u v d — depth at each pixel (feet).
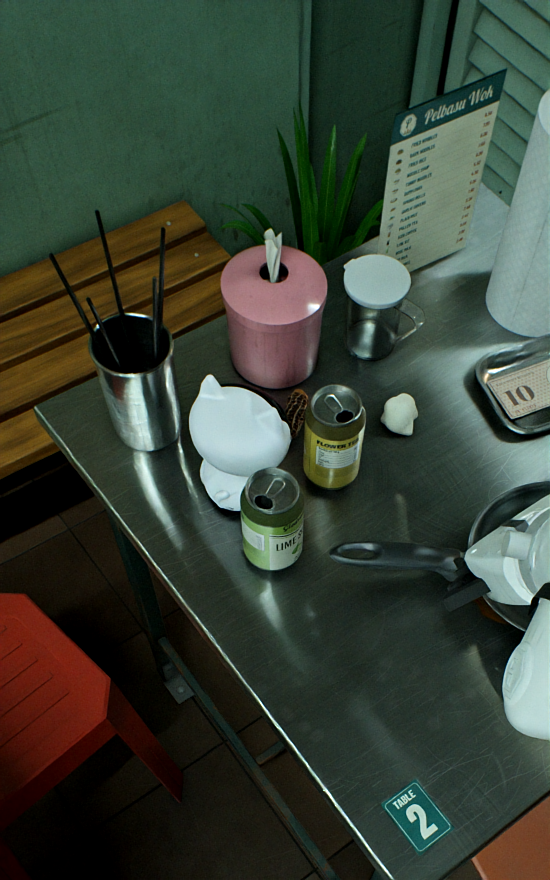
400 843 2.634
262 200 5.761
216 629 2.934
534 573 1.879
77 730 3.772
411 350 3.563
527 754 2.787
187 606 2.972
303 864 5.015
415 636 2.962
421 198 3.408
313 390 3.442
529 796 2.724
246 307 3.113
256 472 2.780
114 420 3.168
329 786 2.703
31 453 4.446
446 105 3.129
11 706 3.808
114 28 4.416
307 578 3.046
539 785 2.742
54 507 6.049
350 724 2.801
